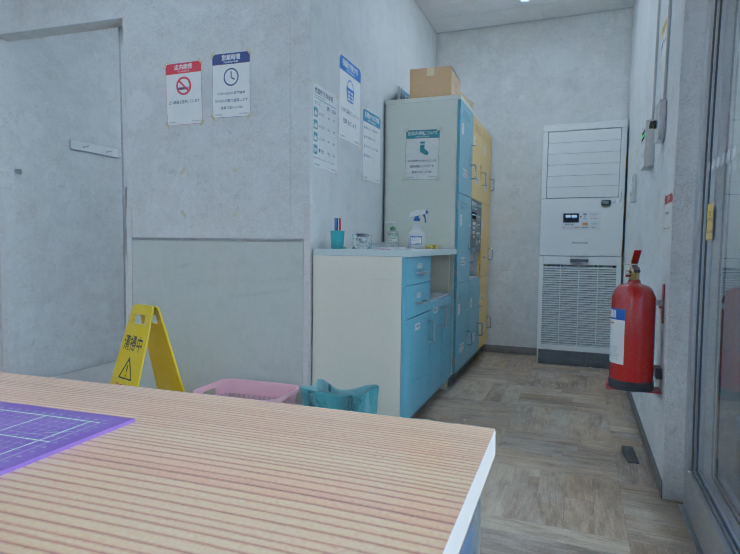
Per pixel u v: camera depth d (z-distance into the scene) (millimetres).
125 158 3116
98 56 3996
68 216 3796
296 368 2688
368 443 464
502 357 4478
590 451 2460
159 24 2857
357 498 364
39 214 3599
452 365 3692
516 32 4508
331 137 2825
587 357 4154
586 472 2233
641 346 2052
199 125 2808
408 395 2591
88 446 454
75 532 322
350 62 3024
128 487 379
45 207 3636
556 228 4182
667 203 2080
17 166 3456
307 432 489
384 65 3535
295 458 430
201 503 356
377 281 2541
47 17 3102
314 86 2631
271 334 2726
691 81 1922
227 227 2783
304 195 2629
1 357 3357
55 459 428
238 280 2775
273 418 527
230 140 2751
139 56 2910
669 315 1979
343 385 2626
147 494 369
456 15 4366
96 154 3996
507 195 4593
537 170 4503
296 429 496
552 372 3973
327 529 325
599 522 1836
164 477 395
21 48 3468
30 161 3534
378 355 2558
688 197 1941
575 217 4132
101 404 570
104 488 378
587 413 3015
